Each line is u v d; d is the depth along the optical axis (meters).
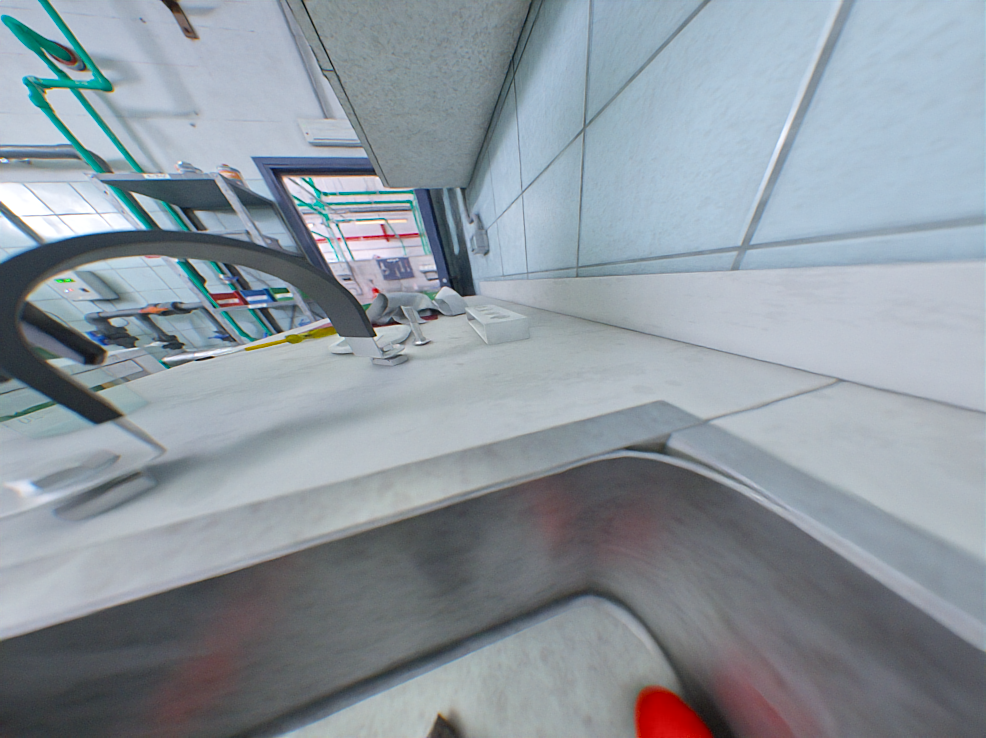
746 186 0.144
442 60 0.327
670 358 0.168
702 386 0.127
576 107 0.252
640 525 0.106
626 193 0.224
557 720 0.112
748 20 0.125
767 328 0.141
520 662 0.130
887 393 0.106
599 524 0.112
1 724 0.068
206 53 1.143
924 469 0.070
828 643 0.060
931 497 0.063
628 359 0.173
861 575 0.052
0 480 0.110
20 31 0.923
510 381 0.157
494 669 0.128
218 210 1.427
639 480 0.093
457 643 0.137
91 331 1.436
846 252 0.116
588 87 0.231
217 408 0.163
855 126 0.105
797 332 0.129
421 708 0.119
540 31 0.270
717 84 0.143
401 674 0.129
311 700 0.120
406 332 0.315
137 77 1.128
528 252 0.475
